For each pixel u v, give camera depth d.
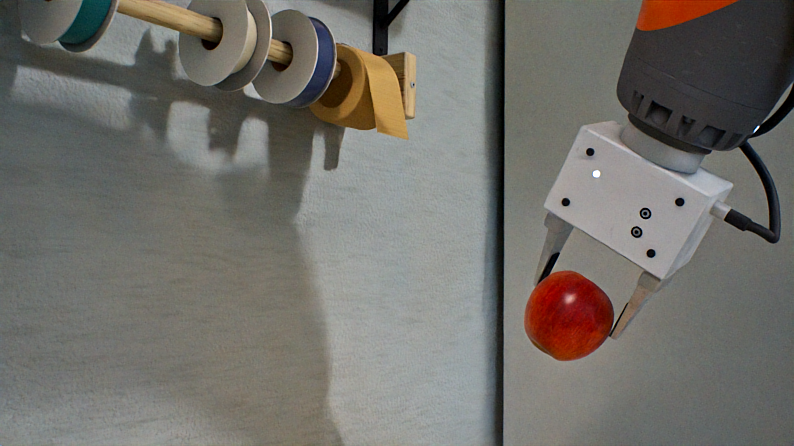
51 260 0.511
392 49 0.826
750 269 0.806
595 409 0.895
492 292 0.986
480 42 0.980
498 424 0.989
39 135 0.506
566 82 0.941
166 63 0.589
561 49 0.948
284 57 0.599
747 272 0.808
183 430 0.592
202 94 0.617
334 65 0.600
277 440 0.672
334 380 0.735
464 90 0.945
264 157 0.670
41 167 0.507
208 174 0.619
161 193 0.582
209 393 0.614
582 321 0.582
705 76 0.483
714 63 0.478
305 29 0.591
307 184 0.713
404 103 0.697
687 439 0.833
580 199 0.569
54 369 0.510
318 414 0.716
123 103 0.558
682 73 0.489
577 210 0.572
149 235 0.573
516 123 0.978
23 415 0.492
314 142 0.722
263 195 0.667
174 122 0.594
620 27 0.905
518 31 0.984
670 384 0.847
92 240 0.535
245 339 0.646
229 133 0.638
